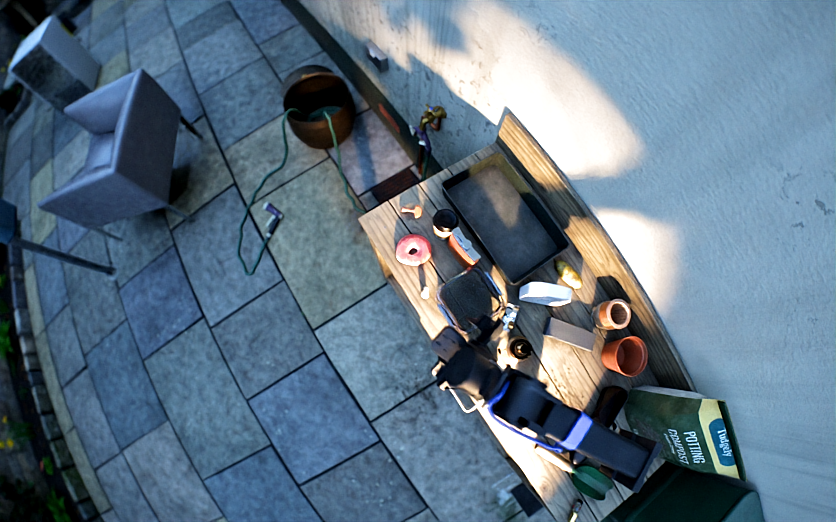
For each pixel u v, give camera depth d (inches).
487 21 27.36
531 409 16.42
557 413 16.36
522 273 35.70
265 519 59.68
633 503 33.90
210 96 80.07
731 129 13.98
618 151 24.09
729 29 10.27
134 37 88.37
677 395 25.83
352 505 60.91
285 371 66.23
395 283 63.13
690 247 22.06
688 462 23.43
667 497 30.42
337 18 59.35
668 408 25.69
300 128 66.37
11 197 75.59
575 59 22.00
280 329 67.91
